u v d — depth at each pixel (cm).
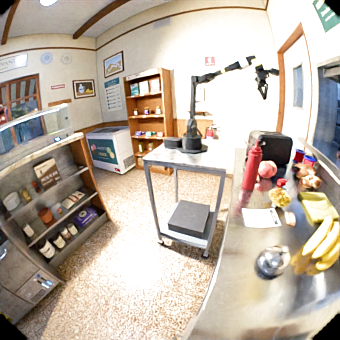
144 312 58.2
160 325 48.4
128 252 110.0
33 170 83.0
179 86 187.6
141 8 126.9
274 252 19.7
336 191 30.0
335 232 12.7
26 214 74.3
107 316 50.1
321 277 9.6
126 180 232.4
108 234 129.0
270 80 125.1
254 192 46.8
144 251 111.6
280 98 124.3
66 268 82.1
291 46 65.0
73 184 126.3
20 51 68.3
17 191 67.4
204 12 109.8
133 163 269.6
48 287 48.3
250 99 151.1
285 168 60.0
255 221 34.3
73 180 126.0
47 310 31.9
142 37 167.0
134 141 248.2
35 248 69.5
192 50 151.9
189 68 167.8
